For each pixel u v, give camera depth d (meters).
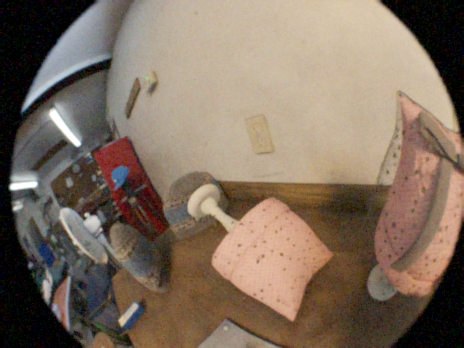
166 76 0.448
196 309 0.197
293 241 0.165
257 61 0.261
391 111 0.140
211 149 0.528
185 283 0.265
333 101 0.221
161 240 0.449
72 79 0.408
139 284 0.269
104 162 0.967
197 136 0.536
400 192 0.065
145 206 1.343
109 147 0.998
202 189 0.261
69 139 1.457
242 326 0.151
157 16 0.250
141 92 0.629
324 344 0.070
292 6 0.117
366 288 0.117
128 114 0.889
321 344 0.073
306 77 0.226
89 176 2.671
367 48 0.097
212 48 0.289
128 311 0.158
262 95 0.310
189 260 0.334
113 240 0.223
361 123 0.204
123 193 1.149
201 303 0.210
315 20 0.122
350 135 0.235
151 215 1.394
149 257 0.269
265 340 0.116
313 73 0.212
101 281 0.768
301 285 0.146
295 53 0.204
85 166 2.538
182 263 0.329
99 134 2.734
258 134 0.373
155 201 1.422
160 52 0.384
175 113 0.541
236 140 0.436
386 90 0.125
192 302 0.215
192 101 0.450
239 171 0.502
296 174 0.375
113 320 0.348
